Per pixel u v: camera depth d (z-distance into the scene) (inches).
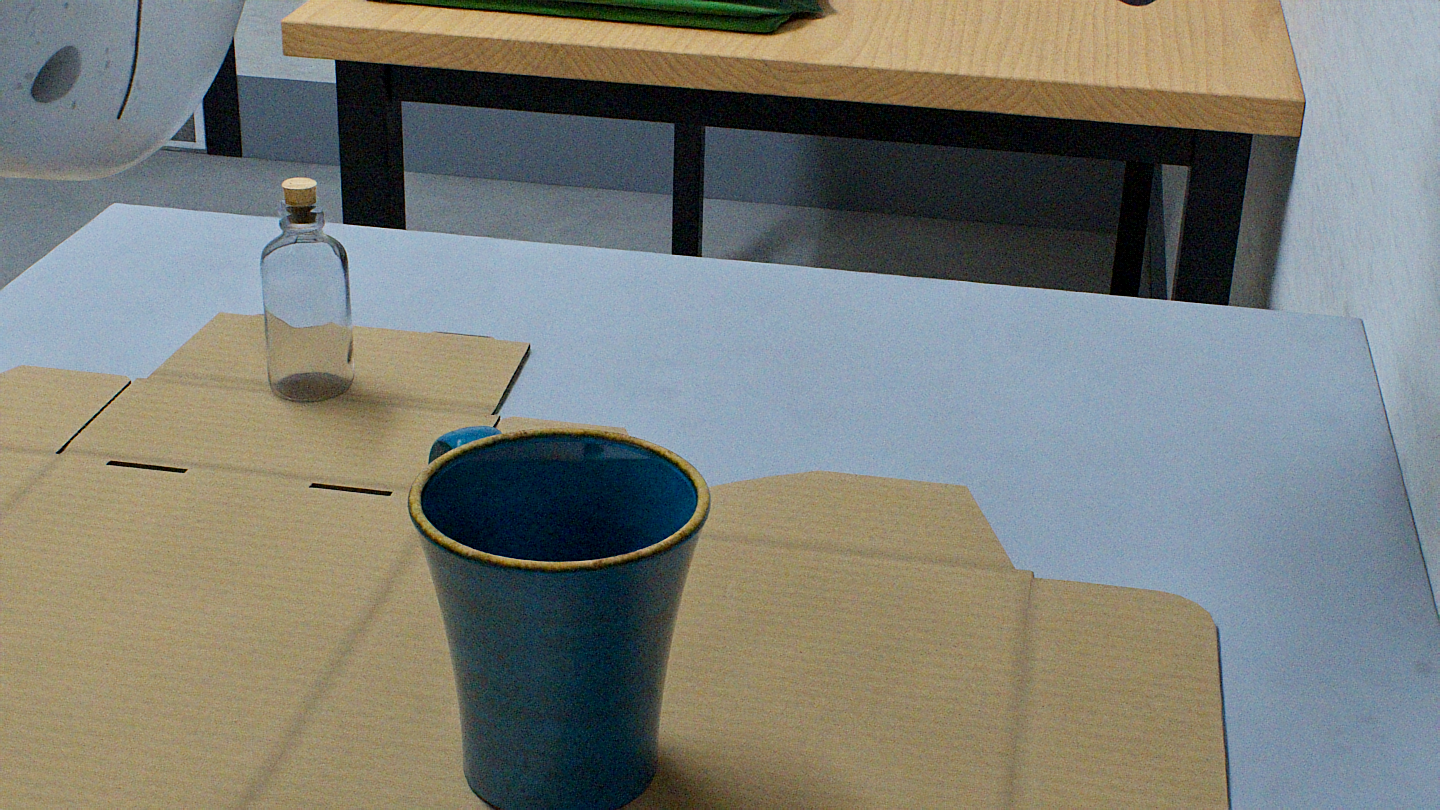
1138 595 32.98
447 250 45.78
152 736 28.73
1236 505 36.08
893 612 32.29
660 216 138.94
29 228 133.53
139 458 36.21
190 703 29.48
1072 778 28.48
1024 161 137.53
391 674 30.30
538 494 28.32
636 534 28.14
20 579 32.40
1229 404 39.79
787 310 43.30
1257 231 67.83
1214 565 34.16
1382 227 42.52
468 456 27.72
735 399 39.34
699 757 28.67
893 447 37.71
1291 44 63.34
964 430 38.43
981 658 31.17
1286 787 28.64
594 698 26.37
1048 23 64.48
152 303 42.64
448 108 143.02
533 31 61.92
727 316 42.92
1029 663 31.10
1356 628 32.50
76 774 27.89
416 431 37.43
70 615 31.49
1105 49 62.01
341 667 30.44
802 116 62.24
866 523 34.85
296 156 146.48
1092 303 44.14
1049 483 36.62
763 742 29.03
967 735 29.34
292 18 62.42
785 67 60.15
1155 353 41.87
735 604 32.36
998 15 65.17
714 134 140.48
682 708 29.73
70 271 44.05
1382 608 33.07
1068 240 137.16
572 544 28.54
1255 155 71.16
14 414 37.59
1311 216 54.24
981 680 30.62
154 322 41.78
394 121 65.06
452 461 27.50
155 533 33.83
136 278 43.81
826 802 27.82
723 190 142.02
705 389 39.70
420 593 32.38
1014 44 62.21
